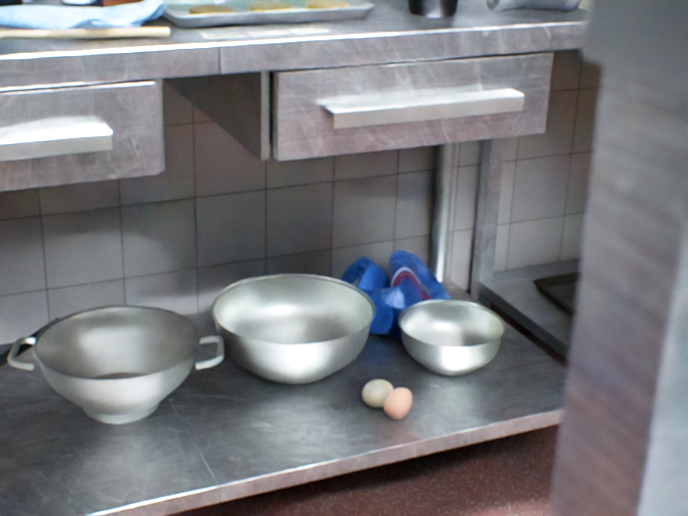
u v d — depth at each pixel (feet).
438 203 7.632
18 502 5.249
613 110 1.166
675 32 0.839
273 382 6.412
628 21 0.892
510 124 5.249
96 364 6.312
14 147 4.190
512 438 7.269
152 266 7.123
